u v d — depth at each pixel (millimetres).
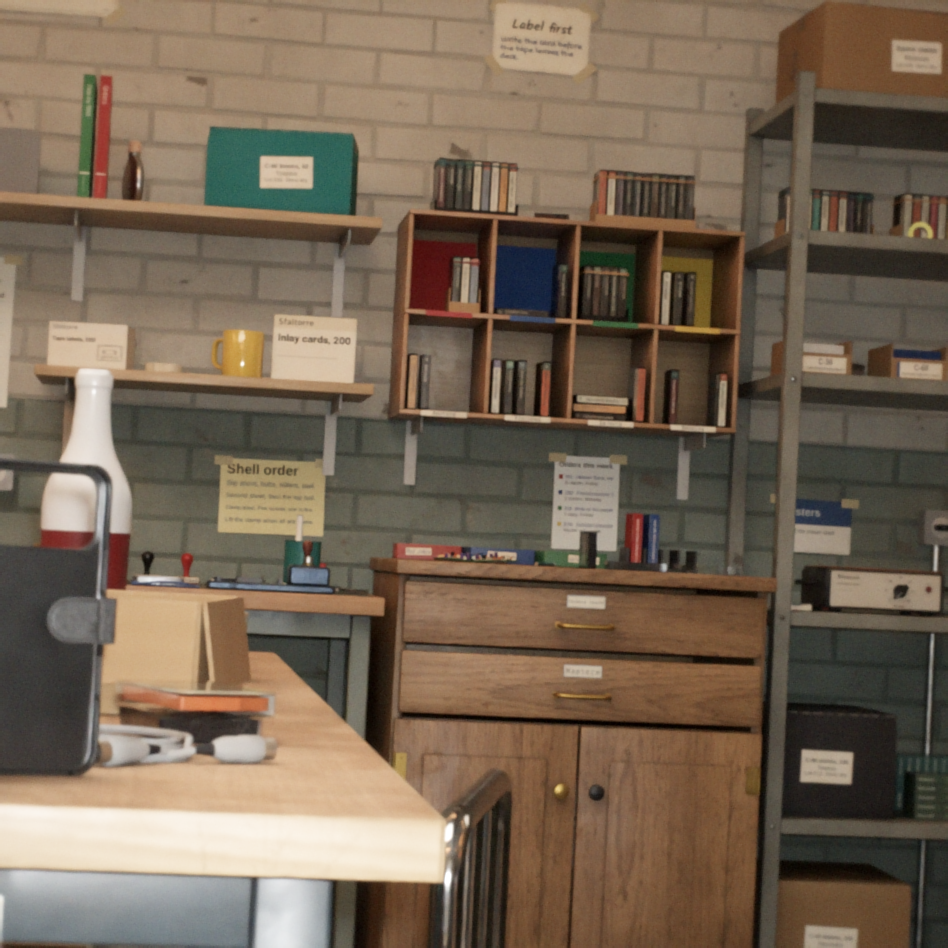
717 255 4955
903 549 5032
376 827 1177
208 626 1784
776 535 4548
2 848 1153
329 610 4245
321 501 4877
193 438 4852
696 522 4978
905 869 5014
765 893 4514
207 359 4859
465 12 4947
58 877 1210
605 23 4982
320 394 4689
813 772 4592
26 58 4833
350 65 4914
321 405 4884
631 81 4986
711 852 4377
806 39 4738
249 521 4858
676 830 4370
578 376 4945
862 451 5028
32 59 4834
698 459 4982
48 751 1299
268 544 4865
